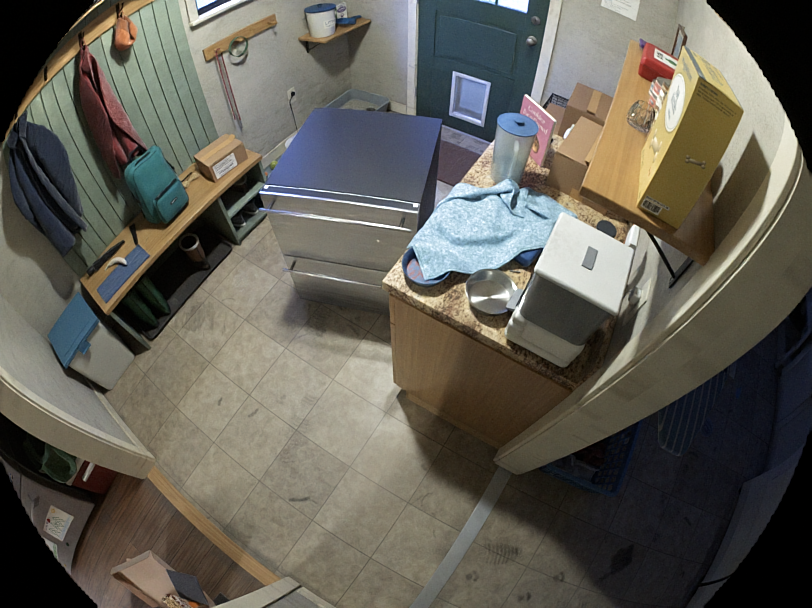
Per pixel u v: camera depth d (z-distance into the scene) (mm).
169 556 1358
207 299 2096
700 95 299
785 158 220
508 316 1018
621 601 1226
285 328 2006
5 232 1013
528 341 925
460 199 1199
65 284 1556
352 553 1450
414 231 1394
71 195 1270
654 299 675
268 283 2148
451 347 1135
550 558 1408
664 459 1601
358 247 1546
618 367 677
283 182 1398
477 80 2397
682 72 355
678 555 1300
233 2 1565
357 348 1951
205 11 1520
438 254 1075
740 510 1250
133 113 1487
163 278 2165
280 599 1088
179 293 2112
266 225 2371
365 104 2976
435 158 1613
